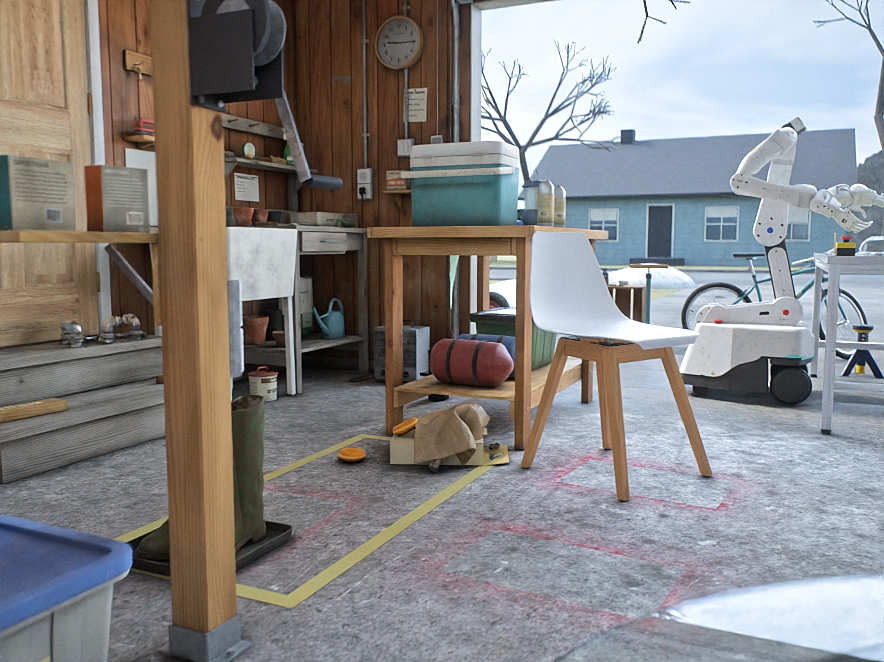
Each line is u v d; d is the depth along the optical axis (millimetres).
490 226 2885
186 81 1346
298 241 4036
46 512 2279
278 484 2546
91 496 2424
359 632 1573
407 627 1593
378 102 4654
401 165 4629
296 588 1774
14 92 3178
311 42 4810
